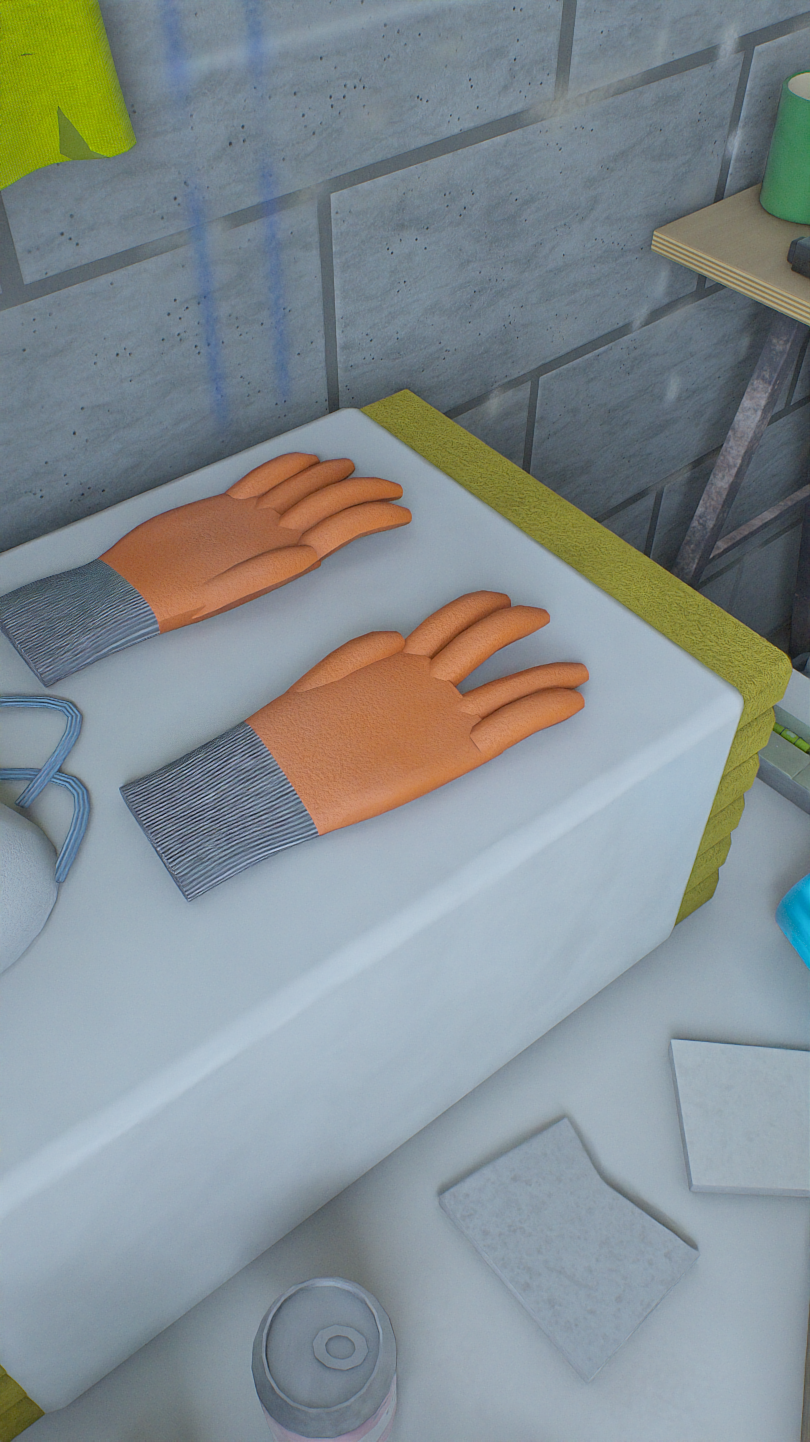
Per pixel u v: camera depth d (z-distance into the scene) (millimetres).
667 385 1201
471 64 803
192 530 681
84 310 715
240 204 745
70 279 700
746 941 799
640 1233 657
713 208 997
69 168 659
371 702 586
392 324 893
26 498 765
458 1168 693
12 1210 448
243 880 538
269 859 546
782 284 909
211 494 734
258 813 546
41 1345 536
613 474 1231
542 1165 682
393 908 528
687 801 652
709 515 1239
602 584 683
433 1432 602
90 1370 591
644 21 886
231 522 688
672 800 636
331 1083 570
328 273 826
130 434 790
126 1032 486
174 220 721
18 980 502
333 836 555
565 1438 601
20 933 507
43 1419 605
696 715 611
